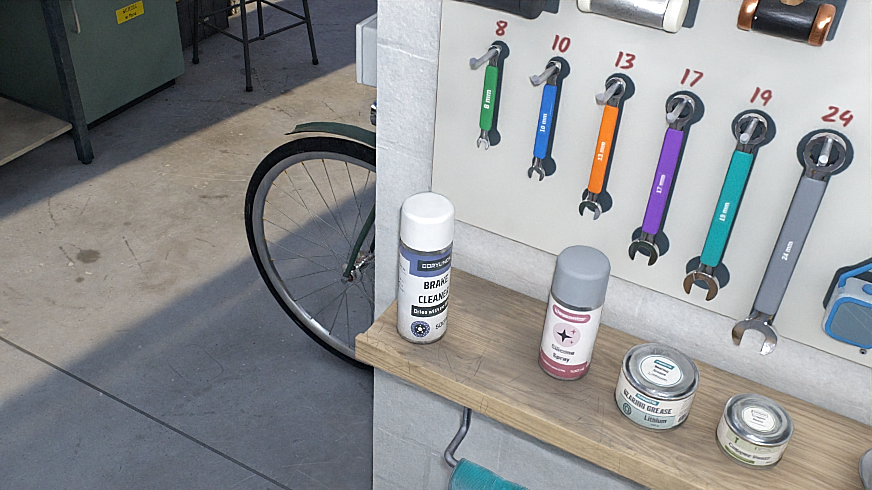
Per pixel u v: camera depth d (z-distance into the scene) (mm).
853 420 1041
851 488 958
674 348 1039
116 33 3068
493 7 904
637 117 952
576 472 1347
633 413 1007
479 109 1050
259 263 2241
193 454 2020
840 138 843
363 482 1983
